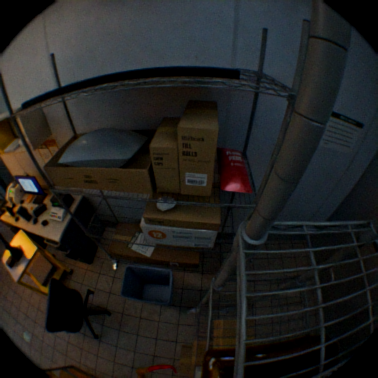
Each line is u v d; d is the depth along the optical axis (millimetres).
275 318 1387
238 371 92
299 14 421
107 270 1798
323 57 51
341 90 677
